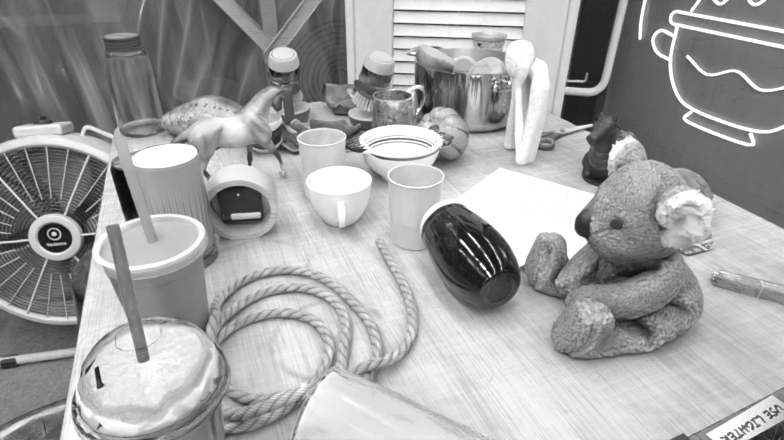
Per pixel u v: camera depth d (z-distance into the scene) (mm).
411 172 731
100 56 2456
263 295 624
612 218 511
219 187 689
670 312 543
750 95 1453
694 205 452
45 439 799
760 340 567
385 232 758
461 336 571
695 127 1630
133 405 316
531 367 532
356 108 1157
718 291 641
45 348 1612
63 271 1556
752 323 590
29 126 1378
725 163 1559
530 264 633
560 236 630
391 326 585
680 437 354
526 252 713
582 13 1992
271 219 731
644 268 544
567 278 588
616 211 507
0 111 2802
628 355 547
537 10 1347
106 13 1924
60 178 1463
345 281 657
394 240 726
